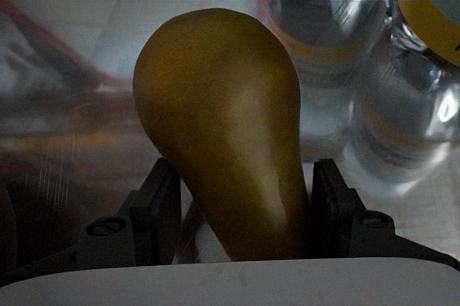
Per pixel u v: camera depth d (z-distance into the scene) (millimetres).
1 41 191
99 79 189
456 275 85
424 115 200
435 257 109
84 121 180
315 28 213
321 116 194
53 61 190
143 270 79
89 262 91
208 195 133
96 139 178
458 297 77
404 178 187
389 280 80
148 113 135
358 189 182
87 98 185
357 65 207
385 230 113
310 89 199
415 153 192
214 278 77
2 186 142
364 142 191
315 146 188
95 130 179
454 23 149
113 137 179
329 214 126
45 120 179
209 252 165
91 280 75
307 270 82
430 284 80
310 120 192
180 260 163
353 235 110
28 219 162
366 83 204
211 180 132
